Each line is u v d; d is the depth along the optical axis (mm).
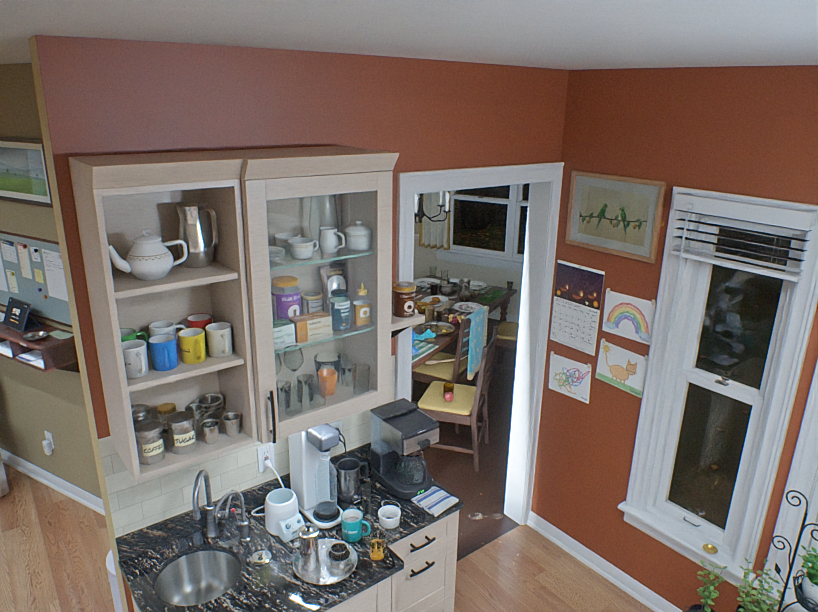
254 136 2142
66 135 1785
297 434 2399
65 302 3453
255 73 2087
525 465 3726
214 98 2023
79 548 3560
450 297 5789
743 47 1684
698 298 2825
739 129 2465
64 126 1775
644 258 2892
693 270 2769
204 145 2043
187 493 2329
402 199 2589
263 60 2092
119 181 1625
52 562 3444
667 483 3088
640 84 2768
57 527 3729
